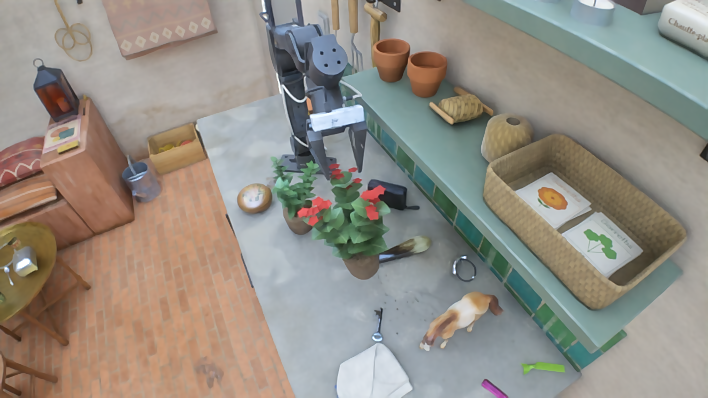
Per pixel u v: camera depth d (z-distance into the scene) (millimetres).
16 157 1876
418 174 1080
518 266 495
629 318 421
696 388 470
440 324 675
